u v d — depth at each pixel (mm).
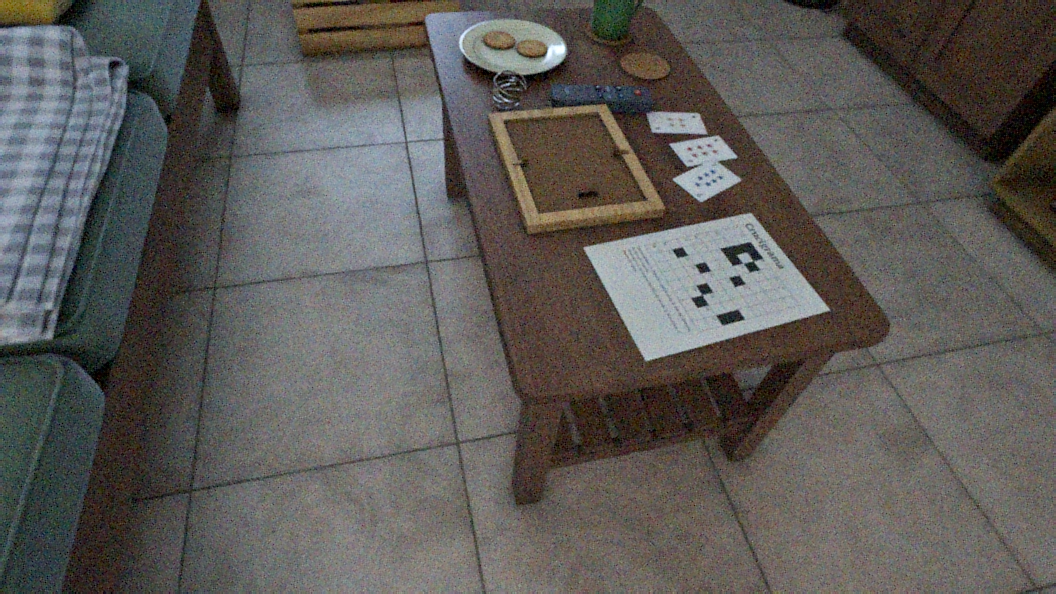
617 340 706
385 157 1561
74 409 635
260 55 1828
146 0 1137
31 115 826
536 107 1001
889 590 963
